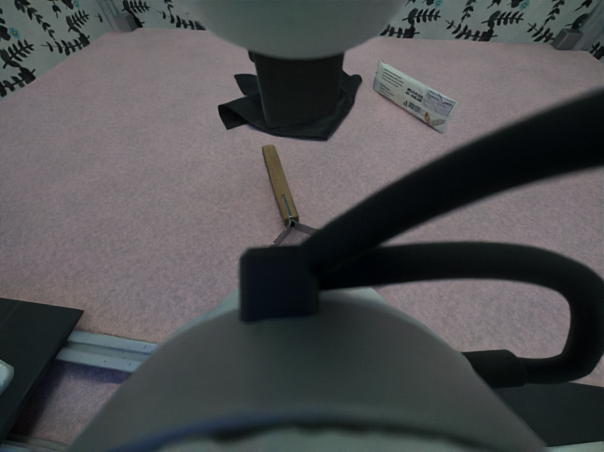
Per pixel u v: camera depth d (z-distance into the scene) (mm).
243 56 468
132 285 211
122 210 258
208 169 292
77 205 263
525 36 480
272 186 265
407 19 482
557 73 417
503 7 449
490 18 464
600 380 169
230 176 285
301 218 250
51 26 440
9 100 386
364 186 274
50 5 435
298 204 260
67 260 226
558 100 369
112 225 247
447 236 236
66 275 217
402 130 331
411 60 451
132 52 483
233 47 492
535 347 181
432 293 205
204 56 470
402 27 494
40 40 426
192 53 478
